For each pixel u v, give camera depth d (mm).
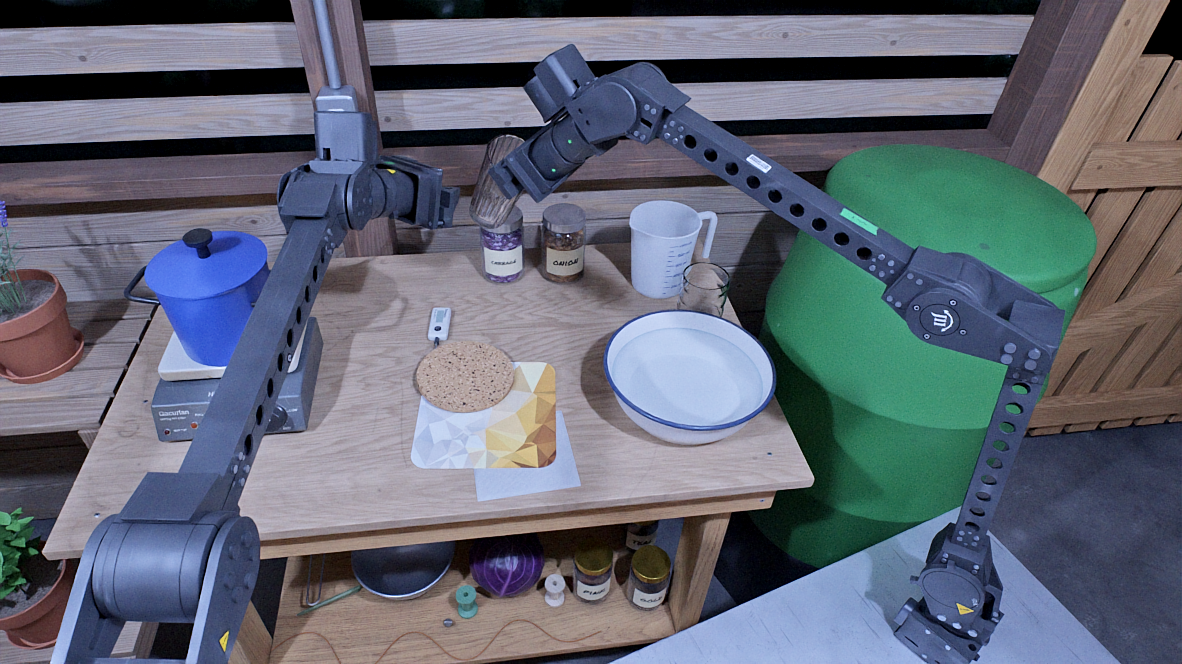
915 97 1377
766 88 1323
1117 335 1815
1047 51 1274
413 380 1096
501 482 955
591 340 1179
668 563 1374
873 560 1062
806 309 1175
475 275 1305
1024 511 1981
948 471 1192
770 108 1351
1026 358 653
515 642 1376
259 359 546
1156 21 1241
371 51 1181
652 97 738
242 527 448
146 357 1116
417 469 968
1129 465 2117
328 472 959
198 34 1126
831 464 1248
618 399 1011
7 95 3835
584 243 1499
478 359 1113
